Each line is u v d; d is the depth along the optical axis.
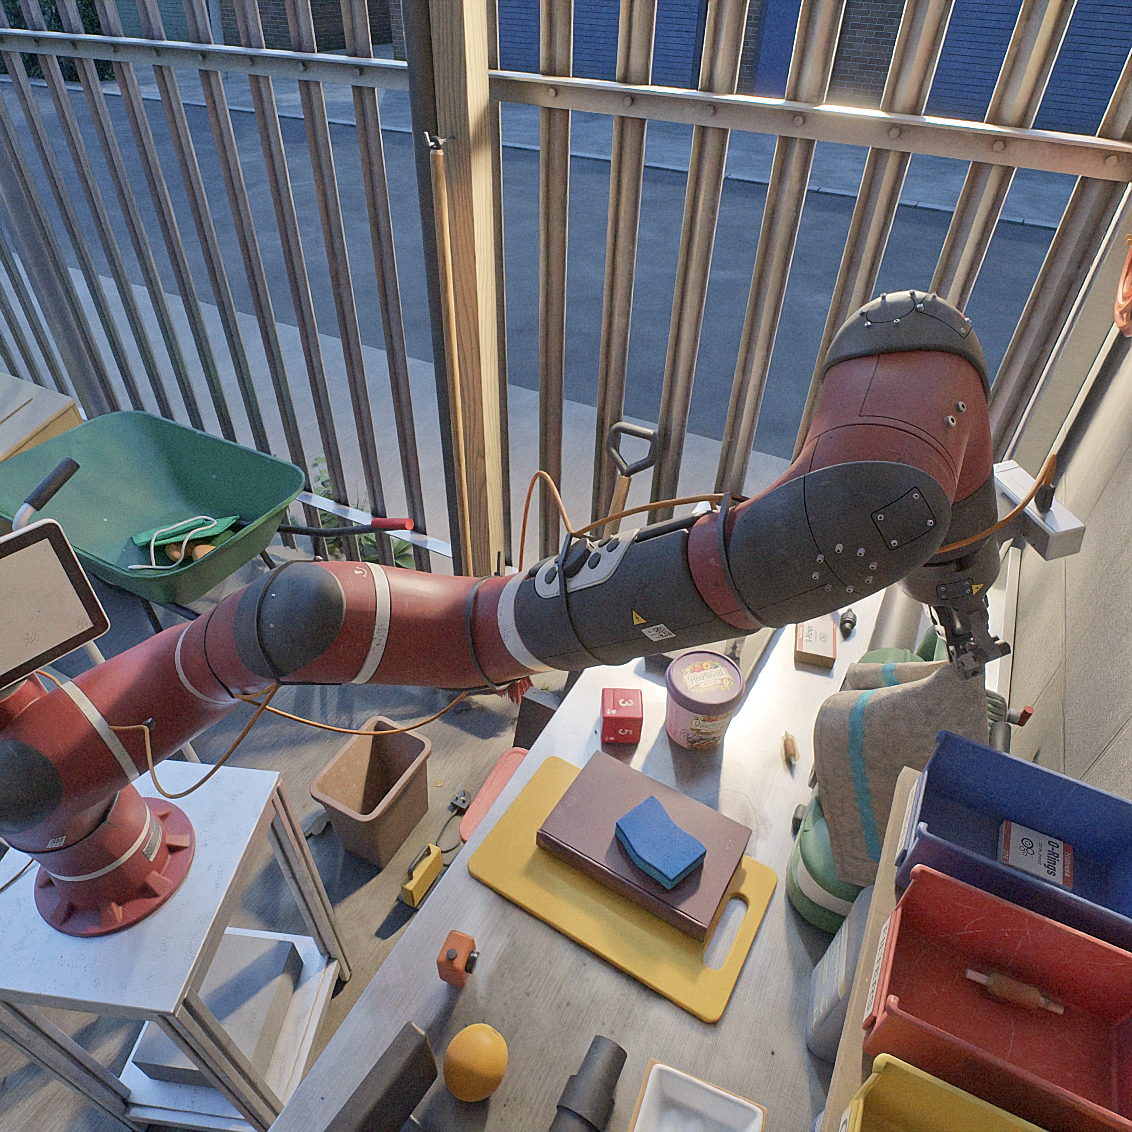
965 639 0.597
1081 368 1.177
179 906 1.014
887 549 0.370
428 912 0.911
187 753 1.806
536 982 0.853
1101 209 1.104
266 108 1.684
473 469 1.797
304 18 1.520
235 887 1.064
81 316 2.500
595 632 0.514
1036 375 1.266
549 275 1.600
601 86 1.276
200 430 2.545
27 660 0.799
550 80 1.310
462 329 1.575
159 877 1.023
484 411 1.684
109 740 0.796
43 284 2.417
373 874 1.836
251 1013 1.363
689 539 0.442
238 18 1.583
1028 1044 0.471
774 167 1.272
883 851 0.589
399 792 1.714
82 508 2.251
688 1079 0.739
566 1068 0.786
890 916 0.507
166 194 1.980
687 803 0.991
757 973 0.866
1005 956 0.494
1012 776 0.564
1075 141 1.026
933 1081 0.394
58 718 0.783
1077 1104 0.387
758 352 1.477
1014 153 1.100
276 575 0.619
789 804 1.040
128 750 0.811
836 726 0.740
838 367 0.443
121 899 0.998
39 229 2.328
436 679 0.651
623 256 1.494
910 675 0.711
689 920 0.872
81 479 2.279
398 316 1.860
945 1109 0.401
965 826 0.591
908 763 0.703
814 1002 0.814
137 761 0.824
